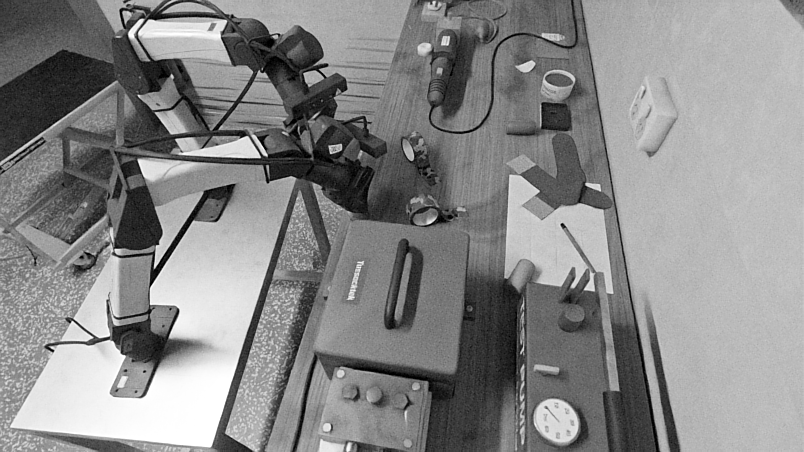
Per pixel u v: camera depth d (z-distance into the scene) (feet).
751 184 1.661
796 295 1.384
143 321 2.587
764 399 1.538
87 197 6.918
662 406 2.215
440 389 2.193
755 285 1.574
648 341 2.447
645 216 2.679
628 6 3.444
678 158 2.356
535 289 2.401
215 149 2.201
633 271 2.757
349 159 2.829
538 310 2.324
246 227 3.564
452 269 2.318
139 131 8.583
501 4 5.028
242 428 5.121
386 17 6.275
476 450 2.220
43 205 6.965
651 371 2.371
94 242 6.922
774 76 1.606
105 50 7.237
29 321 6.106
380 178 3.425
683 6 2.392
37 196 7.602
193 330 3.021
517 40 4.571
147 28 2.563
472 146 3.606
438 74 3.777
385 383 1.942
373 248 2.423
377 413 1.865
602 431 1.951
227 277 3.275
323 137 2.425
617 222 3.068
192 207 3.723
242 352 2.932
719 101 1.939
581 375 2.105
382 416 1.857
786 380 1.383
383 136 3.729
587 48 4.424
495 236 3.036
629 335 2.558
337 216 7.040
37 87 5.955
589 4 4.688
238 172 2.247
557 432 1.901
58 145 8.425
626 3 3.500
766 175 1.585
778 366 1.493
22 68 10.193
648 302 2.503
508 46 4.508
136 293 2.446
